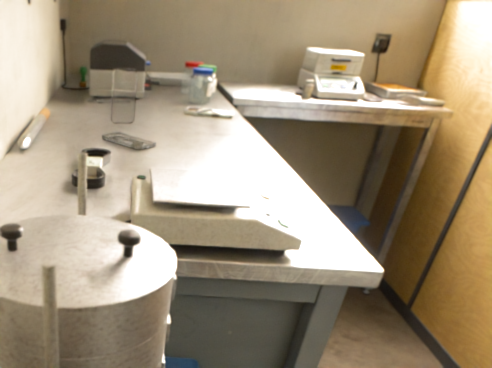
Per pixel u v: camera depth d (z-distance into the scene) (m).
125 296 0.403
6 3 1.105
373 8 2.220
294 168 2.672
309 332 0.857
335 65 2.104
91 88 1.866
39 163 1.141
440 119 2.068
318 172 2.678
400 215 2.329
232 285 0.811
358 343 2.218
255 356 0.948
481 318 1.898
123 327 0.414
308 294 0.814
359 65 2.099
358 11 2.231
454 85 2.116
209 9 2.257
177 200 0.744
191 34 2.321
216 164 1.191
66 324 0.396
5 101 1.156
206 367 0.970
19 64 1.281
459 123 2.075
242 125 1.578
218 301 0.879
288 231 0.759
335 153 2.613
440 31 2.225
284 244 0.761
